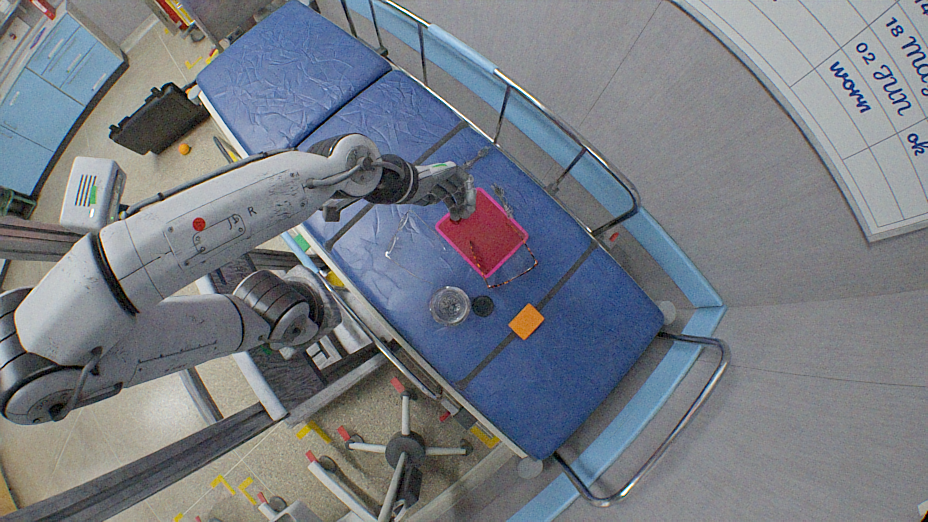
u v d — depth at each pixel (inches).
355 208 34.56
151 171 63.30
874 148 8.75
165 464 11.35
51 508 4.22
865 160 9.74
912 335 7.62
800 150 14.27
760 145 17.16
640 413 31.78
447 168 18.01
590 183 38.89
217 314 14.58
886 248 10.47
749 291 27.61
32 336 4.34
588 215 46.87
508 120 44.22
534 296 32.77
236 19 46.39
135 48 73.74
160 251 7.36
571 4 21.62
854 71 7.64
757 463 14.83
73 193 10.73
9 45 29.71
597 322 32.10
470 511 41.79
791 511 9.43
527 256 33.46
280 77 38.08
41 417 4.39
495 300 32.63
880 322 11.06
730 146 19.70
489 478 47.50
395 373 55.25
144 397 52.74
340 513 49.60
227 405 53.39
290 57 38.73
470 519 39.65
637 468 25.85
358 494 50.58
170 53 71.51
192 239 8.12
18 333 4.09
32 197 61.60
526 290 32.82
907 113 5.59
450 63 41.37
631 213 29.35
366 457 52.16
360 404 54.12
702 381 27.86
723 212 24.81
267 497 49.70
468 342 31.87
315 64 38.35
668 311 35.46
